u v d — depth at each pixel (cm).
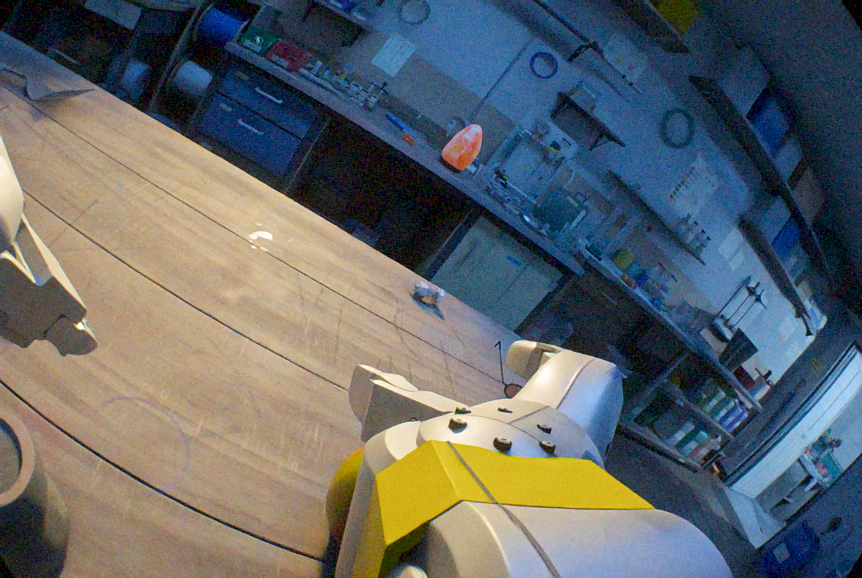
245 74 151.8
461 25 202.2
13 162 35.0
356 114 161.1
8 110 39.0
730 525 289.1
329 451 40.1
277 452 36.2
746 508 353.1
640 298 220.0
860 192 189.0
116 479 23.8
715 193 250.5
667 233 264.2
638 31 201.3
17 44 50.7
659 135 232.3
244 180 72.0
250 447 34.7
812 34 122.4
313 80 165.2
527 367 25.9
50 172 39.4
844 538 179.3
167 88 181.6
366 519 7.8
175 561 22.3
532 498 6.2
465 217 187.1
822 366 311.9
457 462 7.2
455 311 83.7
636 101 222.5
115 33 181.9
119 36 183.5
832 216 258.2
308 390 44.9
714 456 319.8
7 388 21.2
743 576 226.6
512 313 211.0
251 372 41.6
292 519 31.6
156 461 27.4
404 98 221.1
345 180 241.8
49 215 35.4
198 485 28.5
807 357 334.6
